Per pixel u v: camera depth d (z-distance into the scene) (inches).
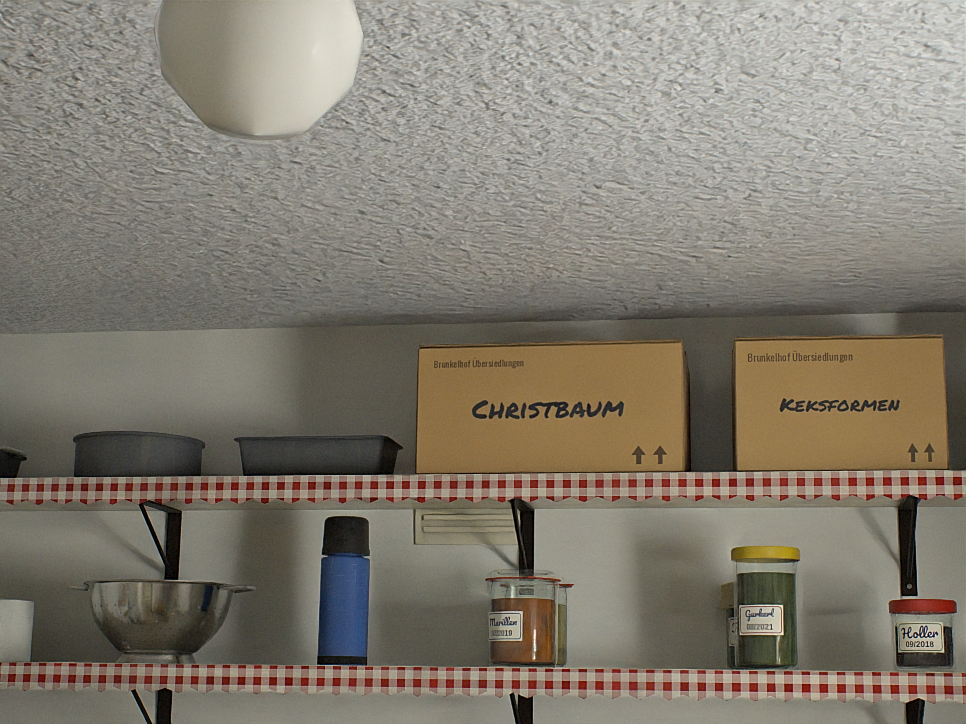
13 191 80.98
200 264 94.10
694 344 104.97
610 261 92.18
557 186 78.94
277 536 106.89
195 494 97.58
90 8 59.31
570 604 102.84
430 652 103.67
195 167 76.91
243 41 46.06
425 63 63.96
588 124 70.43
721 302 101.18
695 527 102.55
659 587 102.15
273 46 46.22
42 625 108.28
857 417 92.63
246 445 100.65
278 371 109.23
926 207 81.40
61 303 103.94
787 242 87.89
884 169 75.75
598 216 83.71
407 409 107.21
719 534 102.22
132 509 107.96
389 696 103.52
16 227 87.20
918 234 86.05
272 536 106.94
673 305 102.12
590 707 101.33
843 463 92.20
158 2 58.71
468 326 107.70
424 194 80.49
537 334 106.82
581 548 103.46
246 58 46.31
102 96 67.99
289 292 100.27
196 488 97.65
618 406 94.98
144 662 98.64
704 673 90.58
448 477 95.26
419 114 69.53
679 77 65.01
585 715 101.28
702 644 101.01
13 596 109.03
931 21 59.36
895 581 99.89
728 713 99.90
